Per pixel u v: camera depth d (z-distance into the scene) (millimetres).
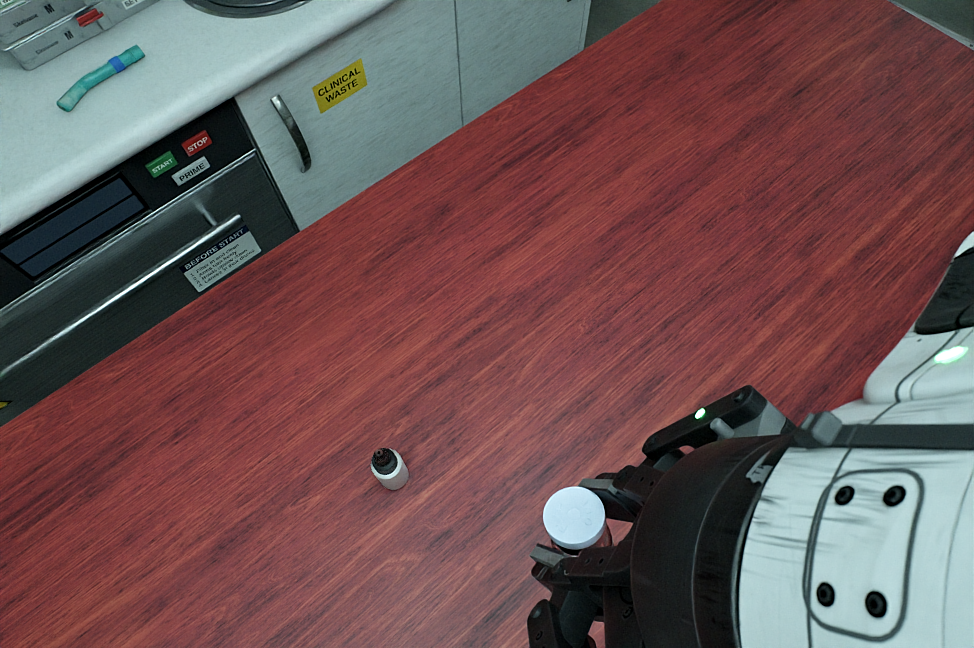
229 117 798
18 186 668
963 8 2071
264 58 757
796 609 95
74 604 586
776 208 776
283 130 876
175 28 778
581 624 227
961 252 138
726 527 128
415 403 670
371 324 715
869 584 84
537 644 210
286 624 575
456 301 726
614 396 669
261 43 761
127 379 690
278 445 652
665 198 787
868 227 761
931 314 126
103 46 766
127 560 603
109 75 734
